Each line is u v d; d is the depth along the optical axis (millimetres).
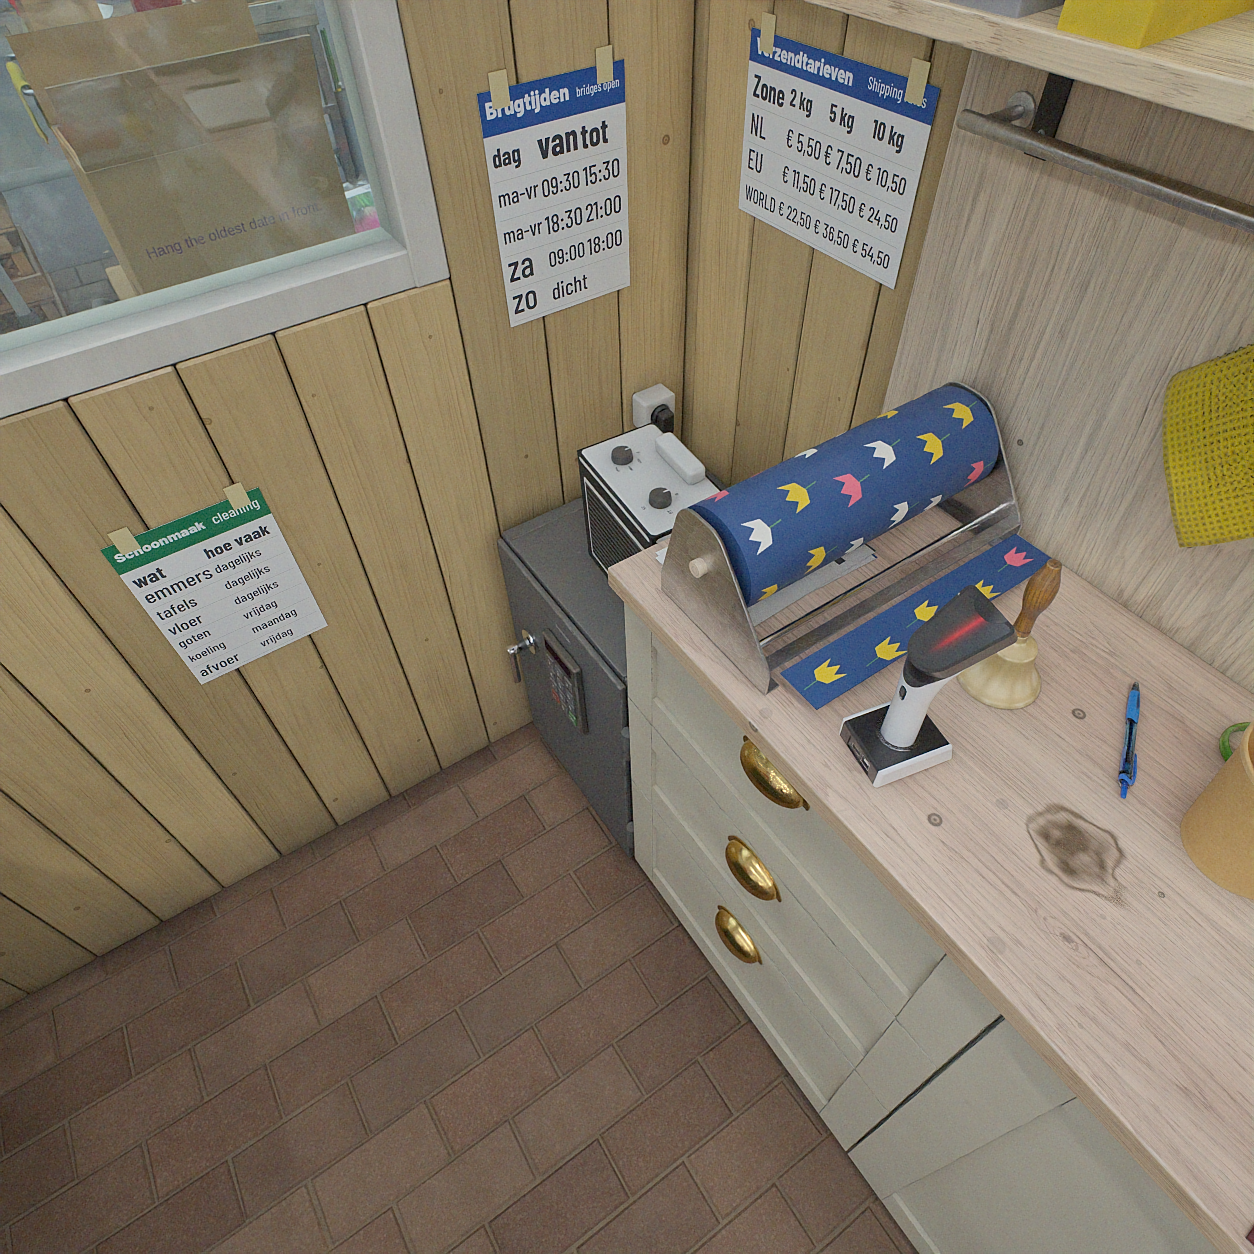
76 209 3868
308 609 1306
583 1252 1245
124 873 1452
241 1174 1324
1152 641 845
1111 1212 686
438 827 1717
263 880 1651
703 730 984
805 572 810
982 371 899
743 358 1287
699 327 1350
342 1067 1422
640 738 1185
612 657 1235
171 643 1202
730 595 780
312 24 2764
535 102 1004
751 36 989
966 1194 933
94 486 1000
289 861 1676
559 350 1262
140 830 1408
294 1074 1417
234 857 1594
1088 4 476
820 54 918
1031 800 731
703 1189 1295
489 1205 1287
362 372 1103
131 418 975
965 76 794
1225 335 682
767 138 1040
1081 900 671
